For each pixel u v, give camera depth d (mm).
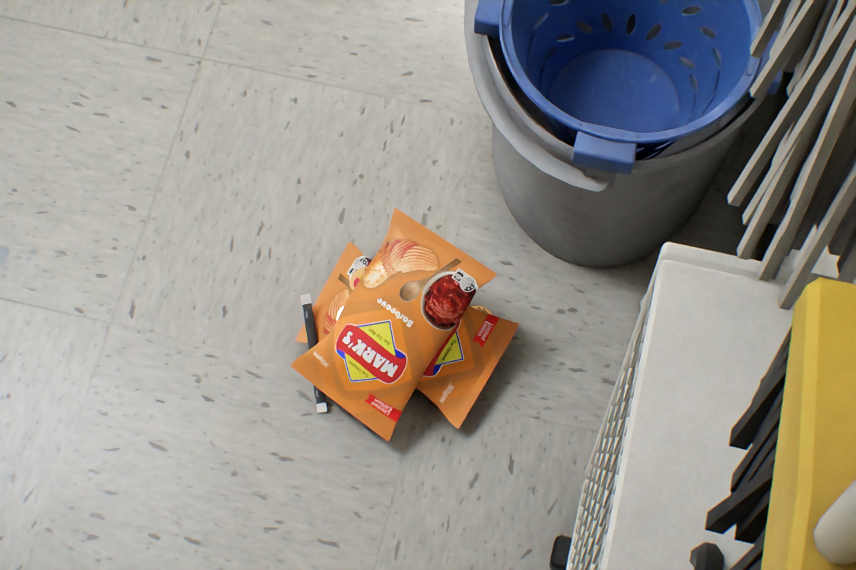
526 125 1283
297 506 1419
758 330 928
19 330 1486
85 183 1551
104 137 1573
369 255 1523
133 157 1564
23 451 1437
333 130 1579
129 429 1447
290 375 1471
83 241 1525
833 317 706
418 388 1442
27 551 1399
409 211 1543
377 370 1395
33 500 1418
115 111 1585
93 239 1526
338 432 1448
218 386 1466
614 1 1397
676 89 1420
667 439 900
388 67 1610
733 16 1325
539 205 1436
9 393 1460
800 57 965
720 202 1551
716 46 1353
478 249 1527
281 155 1567
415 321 1385
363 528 1411
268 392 1464
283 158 1565
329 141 1574
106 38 1621
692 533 879
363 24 1631
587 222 1413
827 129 765
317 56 1615
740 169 1566
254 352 1480
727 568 871
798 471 644
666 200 1385
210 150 1568
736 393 912
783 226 869
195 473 1431
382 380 1398
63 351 1478
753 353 922
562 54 1418
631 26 1630
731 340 925
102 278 1509
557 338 1489
